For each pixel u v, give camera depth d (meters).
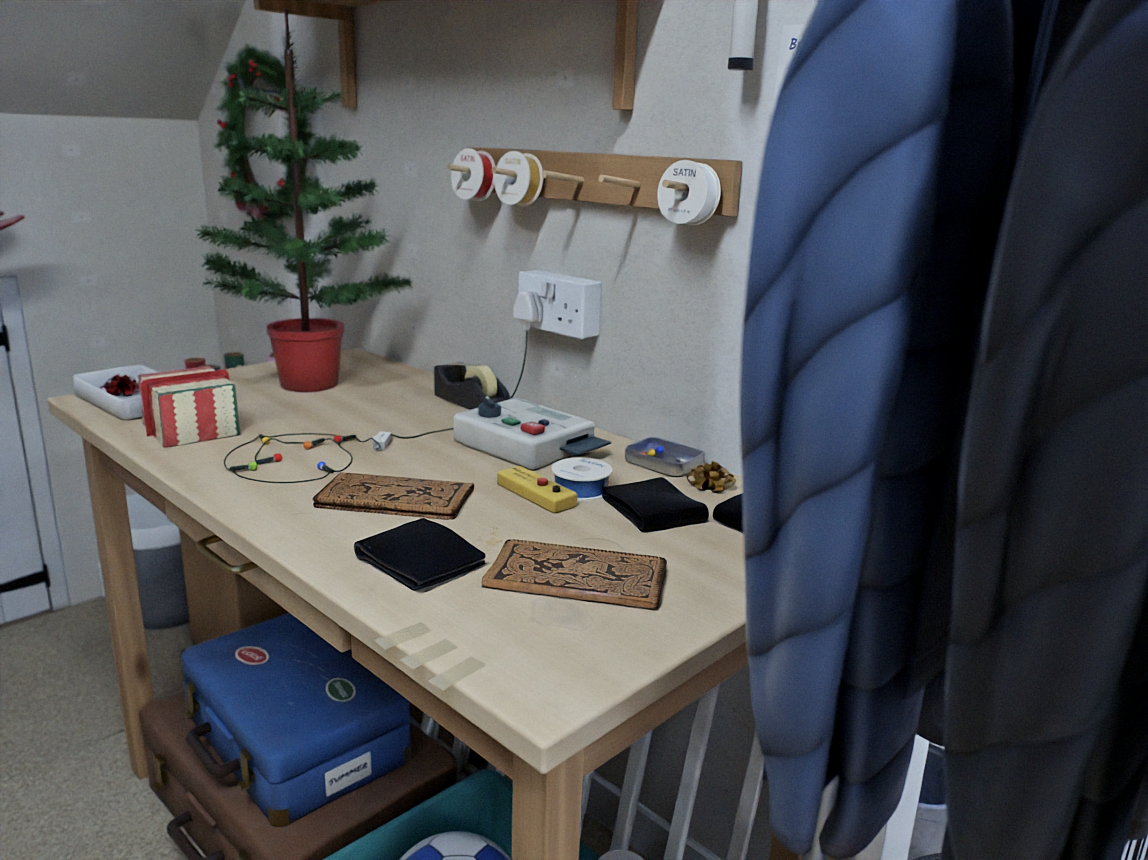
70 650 2.067
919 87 0.449
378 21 1.600
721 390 1.223
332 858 1.252
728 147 1.138
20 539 2.133
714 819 1.401
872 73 0.461
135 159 2.112
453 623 0.830
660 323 1.276
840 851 0.642
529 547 0.960
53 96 1.920
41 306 2.043
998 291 0.422
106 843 1.519
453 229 1.568
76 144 2.015
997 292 0.423
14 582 2.145
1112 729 0.475
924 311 0.521
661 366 1.291
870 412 0.489
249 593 1.887
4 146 1.918
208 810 1.434
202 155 2.212
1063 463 0.425
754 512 0.570
